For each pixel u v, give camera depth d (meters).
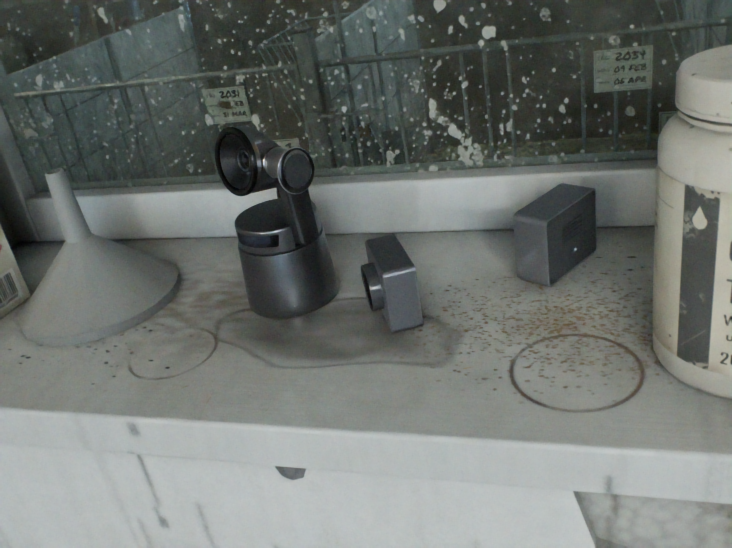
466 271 0.512
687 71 0.318
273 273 0.481
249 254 0.483
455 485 0.385
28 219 0.687
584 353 0.407
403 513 0.406
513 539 0.393
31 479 0.490
